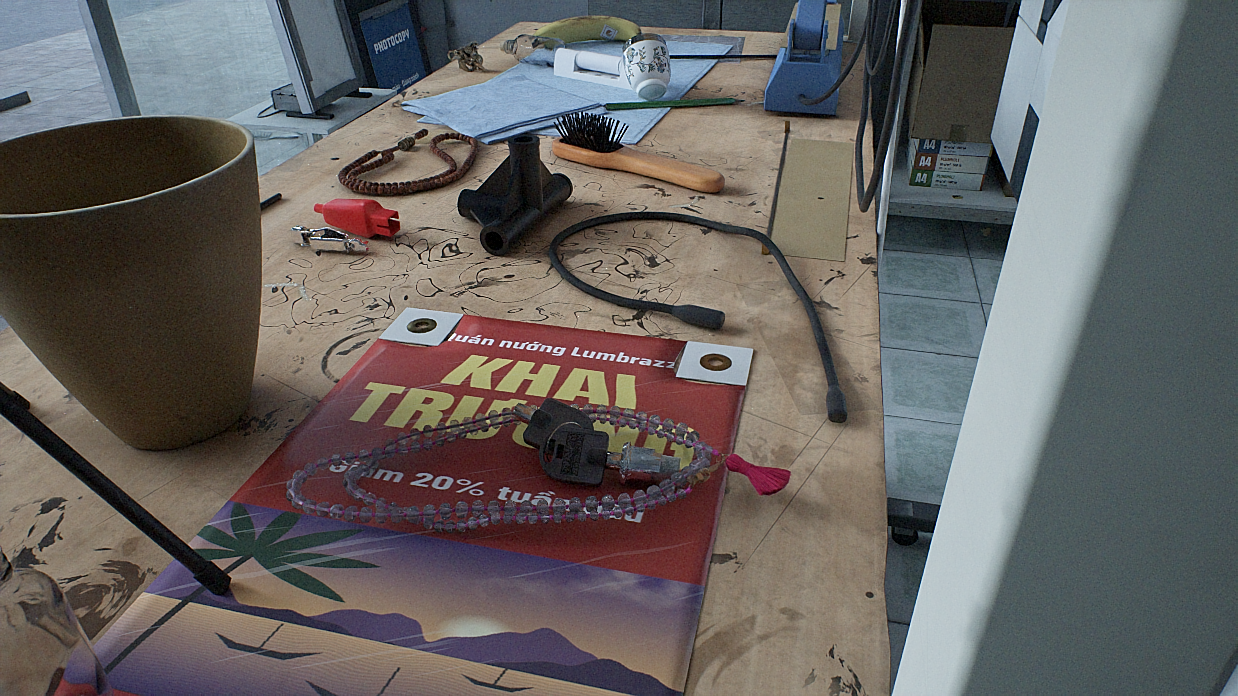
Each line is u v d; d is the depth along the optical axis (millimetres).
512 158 699
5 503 441
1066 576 79
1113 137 60
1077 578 79
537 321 598
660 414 502
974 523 87
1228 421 68
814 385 528
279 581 394
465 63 1198
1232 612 77
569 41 1318
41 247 372
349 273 664
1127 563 77
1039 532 78
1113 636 82
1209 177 59
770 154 893
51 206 476
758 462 465
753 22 2569
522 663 354
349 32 2337
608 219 740
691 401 513
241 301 451
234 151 478
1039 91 1010
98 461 470
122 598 386
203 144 489
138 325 409
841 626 370
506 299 626
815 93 983
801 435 485
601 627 370
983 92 2407
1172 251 62
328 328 592
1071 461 73
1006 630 84
